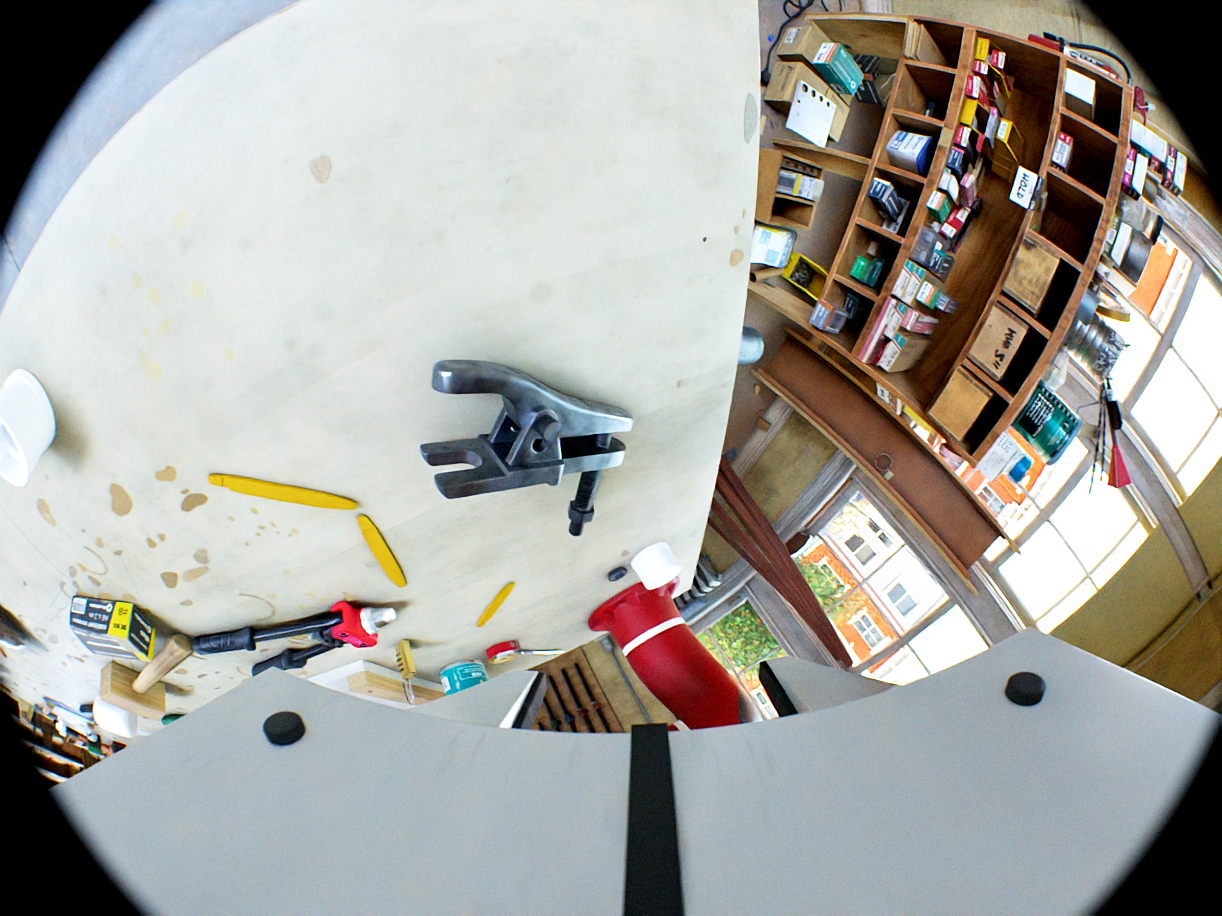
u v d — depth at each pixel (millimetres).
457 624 461
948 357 880
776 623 2073
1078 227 315
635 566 562
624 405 319
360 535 271
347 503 239
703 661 582
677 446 401
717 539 2504
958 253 730
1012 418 565
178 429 125
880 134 603
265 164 80
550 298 218
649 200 196
